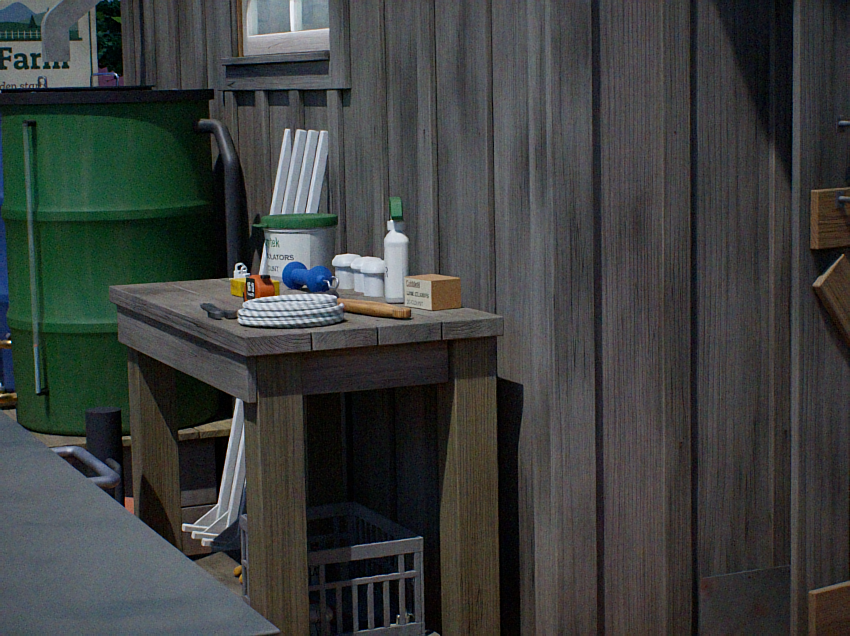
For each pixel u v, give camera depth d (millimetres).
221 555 4279
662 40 3429
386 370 3459
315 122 4522
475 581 3556
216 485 5456
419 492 4087
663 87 3441
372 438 4324
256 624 1199
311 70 4467
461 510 3527
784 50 3540
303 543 3401
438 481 3949
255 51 4992
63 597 1273
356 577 3930
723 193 3540
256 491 3379
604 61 3404
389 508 4210
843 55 3432
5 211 4859
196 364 3609
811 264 3433
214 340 3453
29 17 6559
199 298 3887
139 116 4722
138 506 4186
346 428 4437
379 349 3448
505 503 3685
